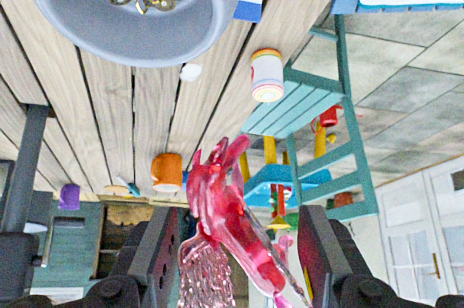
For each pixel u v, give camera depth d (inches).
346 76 48.36
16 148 35.85
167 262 4.07
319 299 3.57
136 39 16.38
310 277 4.01
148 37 16.52
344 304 2.85
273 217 86.86
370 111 88.63
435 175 129.90
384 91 79.07
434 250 127.65
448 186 124.52
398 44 63.20
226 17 13.44
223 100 26.20
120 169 42.70
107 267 181.37
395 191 150.48
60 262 177.70
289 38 19.40
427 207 131.70
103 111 27.87
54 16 13.27
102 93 25.16
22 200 24.68
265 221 259.28
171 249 4.23
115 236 188.79
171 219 4.37
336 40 51.04
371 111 88.63
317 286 3.65
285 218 232.16
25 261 22.96
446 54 66.11
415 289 135.16
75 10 14.48
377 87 77.75
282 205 83.40
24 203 24.77
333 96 47.05
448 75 72.90
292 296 237.60
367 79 74.35
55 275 175.06
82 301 3.23
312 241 3.87
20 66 21.94
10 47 20.15
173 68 22.19
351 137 45.91
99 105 26.90
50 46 20.05
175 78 23.30
